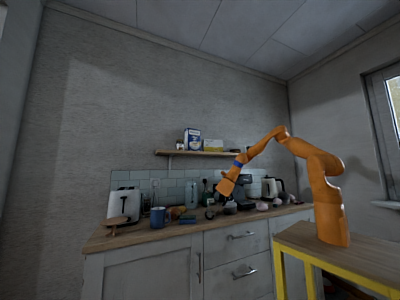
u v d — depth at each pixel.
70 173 0.974
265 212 1.000
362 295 1.293
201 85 1.508
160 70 1.347
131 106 1.196
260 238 0.941
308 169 0.611
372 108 1.372
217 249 0.812
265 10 1.147
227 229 0.855
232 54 1.585
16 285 0.807
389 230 1.180
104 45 1.181
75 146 1.006
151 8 1.123
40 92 0.973
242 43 1.447
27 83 0.949
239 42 1.435
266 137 0.962
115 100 1.153
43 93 0.979
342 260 0.426
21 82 0.903
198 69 1.522
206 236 0.797
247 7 1.124
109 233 0.671
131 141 1.156
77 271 0.916
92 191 1.007
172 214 0.875
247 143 1.644
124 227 0.766
